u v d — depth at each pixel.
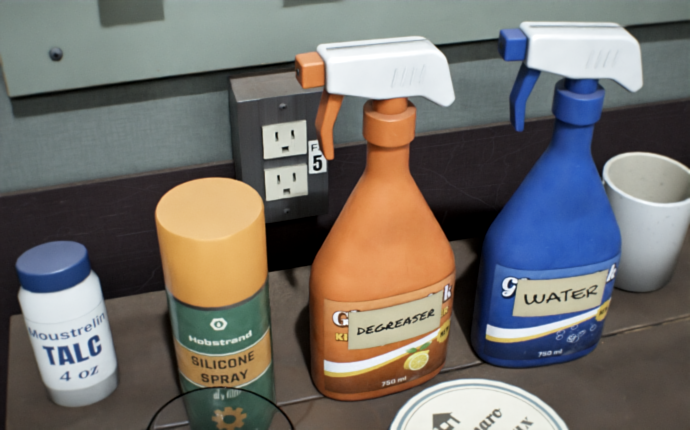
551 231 0.589
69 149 0.666
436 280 0.587
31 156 0.660
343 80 0.490
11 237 0.690
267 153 0.663
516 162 0.792
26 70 0.601
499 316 0.628
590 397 0.635
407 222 0.556
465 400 0.537
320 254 0.579
